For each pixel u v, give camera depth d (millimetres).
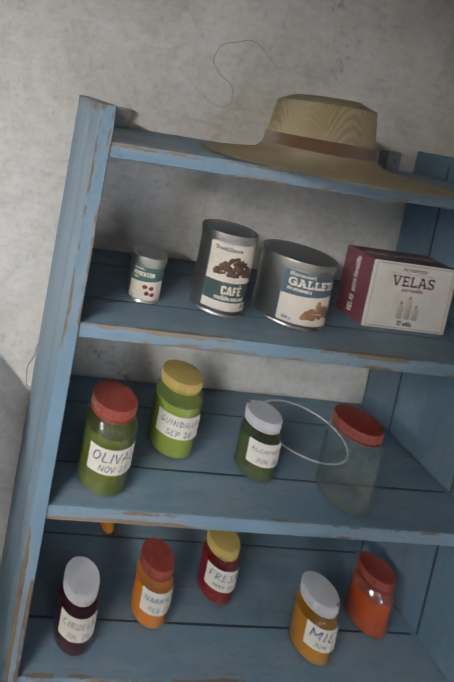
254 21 918
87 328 626
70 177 824
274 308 728
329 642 731
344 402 1004
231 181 943
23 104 892
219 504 692
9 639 654
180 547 898
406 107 963
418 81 960
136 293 716
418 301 770
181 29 906
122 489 690
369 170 657
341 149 661
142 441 792
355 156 663
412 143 971
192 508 677
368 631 792
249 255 710
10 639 653
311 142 674
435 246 893
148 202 931
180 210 938
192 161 619
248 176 628
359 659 757
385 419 942
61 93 896
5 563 874
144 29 900
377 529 695
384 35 945
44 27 882
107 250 922
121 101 908
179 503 682
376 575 798
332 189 640
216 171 623
